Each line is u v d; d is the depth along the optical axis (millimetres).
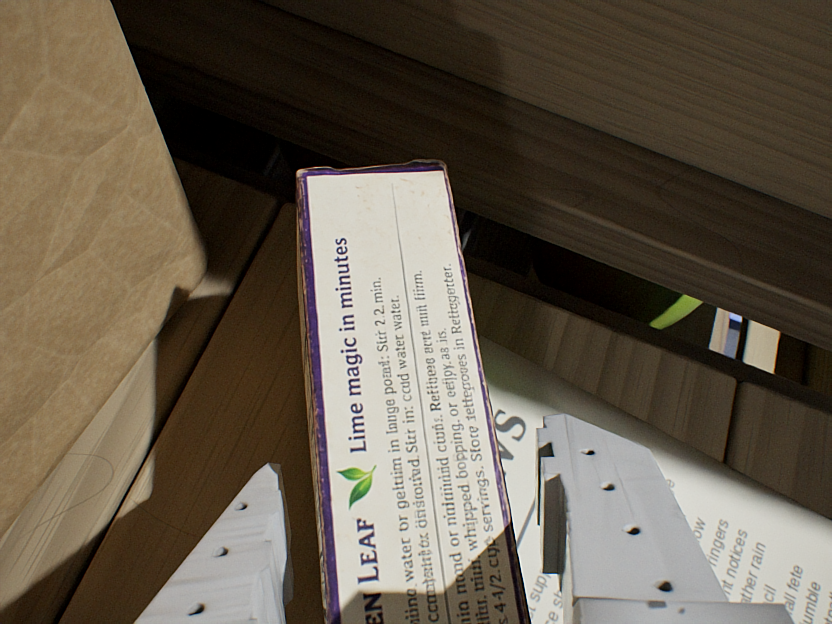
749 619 54
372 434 93
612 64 169
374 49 196
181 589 77
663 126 182
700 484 172
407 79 194
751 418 181
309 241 104
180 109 338
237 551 83
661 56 162
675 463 173
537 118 194
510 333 182
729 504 171
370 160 197
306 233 105
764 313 194
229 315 174
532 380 177
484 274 303
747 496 172
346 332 99
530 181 185
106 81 102
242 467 160
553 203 184
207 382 166
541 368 179
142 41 187
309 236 104
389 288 102
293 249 183
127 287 143
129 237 132
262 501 94
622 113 183
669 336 303
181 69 190
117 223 126
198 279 170
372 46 197
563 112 190
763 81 158
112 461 157
